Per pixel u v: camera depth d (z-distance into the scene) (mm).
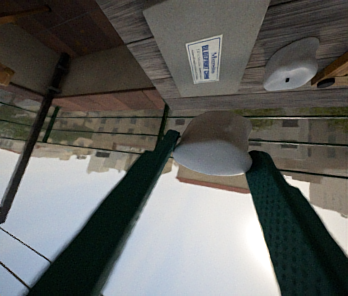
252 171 89
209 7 138
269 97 341
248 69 251
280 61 194
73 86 872
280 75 201
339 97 306
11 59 736
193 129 100
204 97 382
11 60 737
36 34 784
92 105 928
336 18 154
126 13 175
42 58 861
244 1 129
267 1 127
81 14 634
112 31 706
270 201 65
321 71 232
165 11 147
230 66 218
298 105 365
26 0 600
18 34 746
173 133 89
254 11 137
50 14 652
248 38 166
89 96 772
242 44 176
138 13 174
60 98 862
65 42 819
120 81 725
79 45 830
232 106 420
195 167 114
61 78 904
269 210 64
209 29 161
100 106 930
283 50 194
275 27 171
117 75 745
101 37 752
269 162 82
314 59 176
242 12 139
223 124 90
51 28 732
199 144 72
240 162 79
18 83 776
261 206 70
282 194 61
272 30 176
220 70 230
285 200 58
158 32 172
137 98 722
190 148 81
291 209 55
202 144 71
